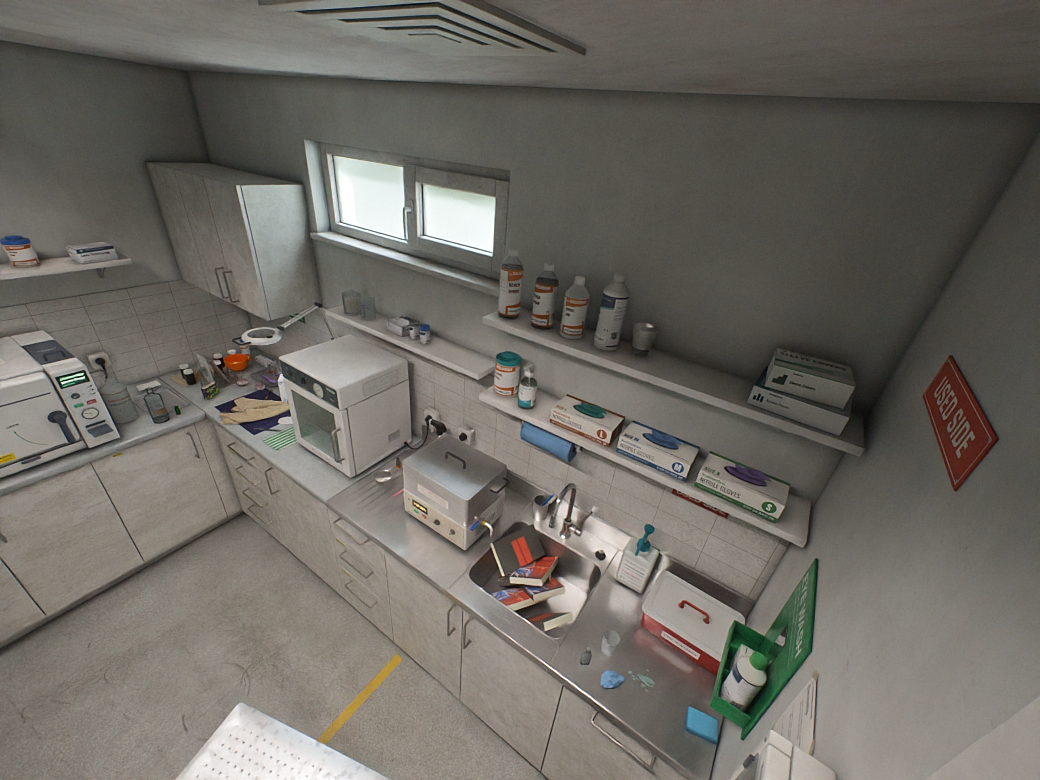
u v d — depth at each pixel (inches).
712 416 56.42
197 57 62.92
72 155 83.50
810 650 34.19
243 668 85.07
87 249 84.70
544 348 67.49
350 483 81.63
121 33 47.19
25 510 78.04
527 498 82.40
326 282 93.61
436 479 67.57
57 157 82.06
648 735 50.92
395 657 89.18
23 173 79.44
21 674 81.30
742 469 51.95
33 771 70.12
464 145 61.78
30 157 79.46
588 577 72.92
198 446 98.80
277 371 111.15
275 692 82.05
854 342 44.90
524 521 77.43
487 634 64.46
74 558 86.77
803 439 51.26
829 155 40.54
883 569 28.01
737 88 39.02
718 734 51.69
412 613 77.09
